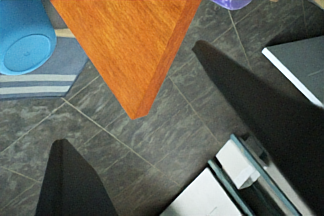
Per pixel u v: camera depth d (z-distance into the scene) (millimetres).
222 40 2508
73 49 1910
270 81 3217
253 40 2695
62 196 82
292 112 64
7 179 2288
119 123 2506
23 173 2329
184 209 3622
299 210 3407
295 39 2987
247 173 3384
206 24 2323
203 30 2344
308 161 56
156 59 252
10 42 344
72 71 2000
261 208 3603
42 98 2012
